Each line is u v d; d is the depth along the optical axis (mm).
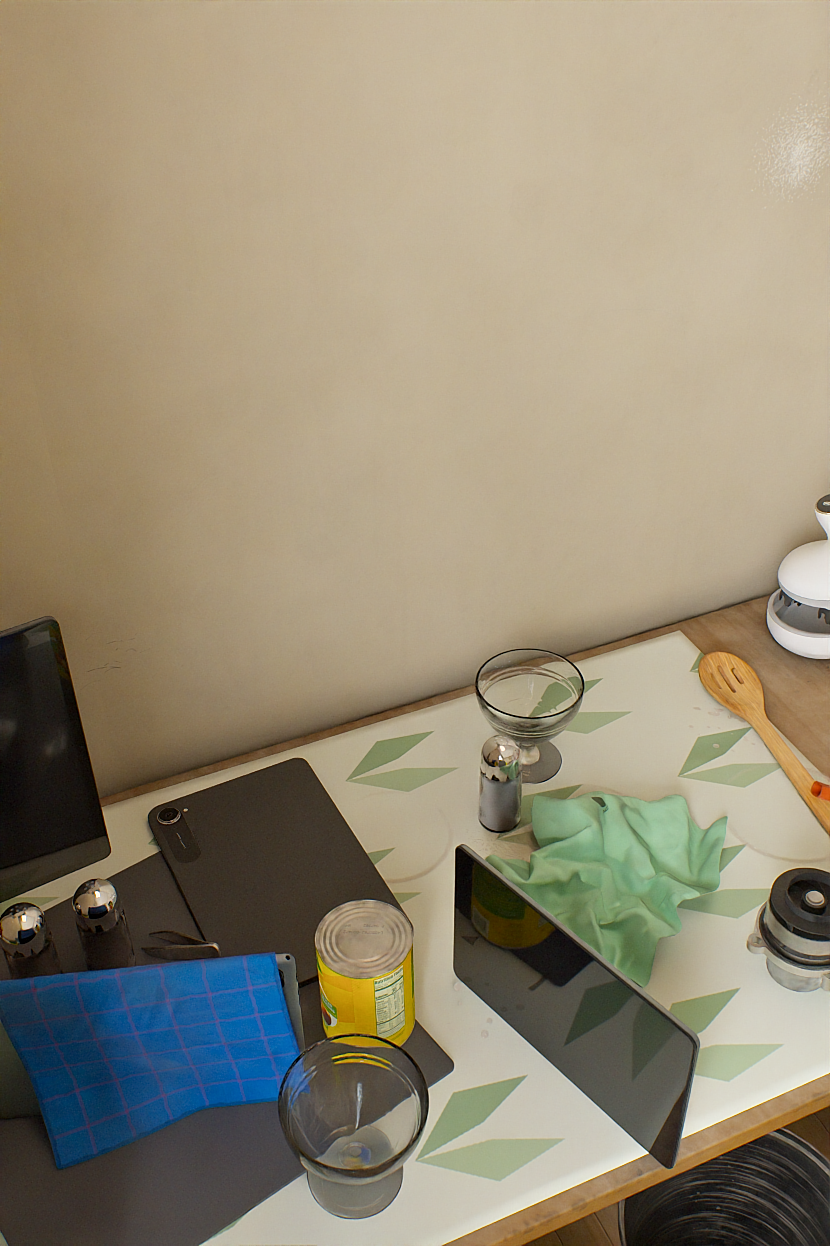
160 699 1275
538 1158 988
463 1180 975
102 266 1015
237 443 1151
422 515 1280
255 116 999
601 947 1109
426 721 1377
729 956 1131
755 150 1200
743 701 1375
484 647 1415
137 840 1252
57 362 1044
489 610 1387
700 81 1137
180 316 1064
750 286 1286
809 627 1467
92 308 1031
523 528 1342
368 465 1221
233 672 1293
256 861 1213
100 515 1136
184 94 969
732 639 1476
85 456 1099
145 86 955
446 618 1369
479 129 1079
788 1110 1016
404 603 1333
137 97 956
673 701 1394
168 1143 999
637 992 913
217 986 937
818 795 1132
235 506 1187
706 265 1250
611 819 1211
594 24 1069
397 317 1146
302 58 989
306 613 1289
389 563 1296
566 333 1228
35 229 979
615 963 1120
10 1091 994
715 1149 998
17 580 1138
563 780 1304
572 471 1326
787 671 1430
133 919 1171
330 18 981
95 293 1025
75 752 1149
